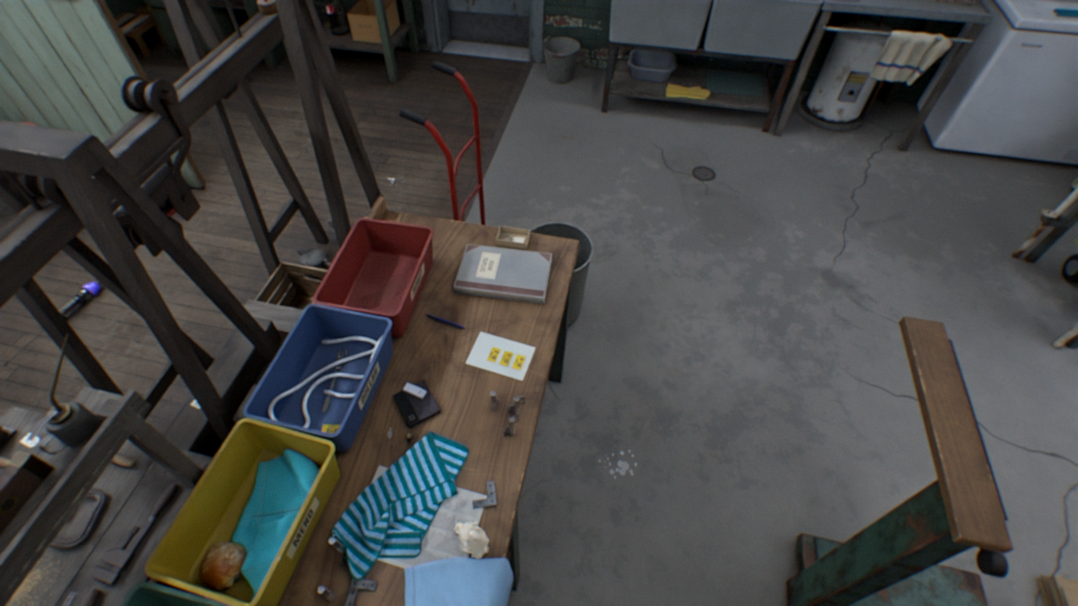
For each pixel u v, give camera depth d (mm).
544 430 2418
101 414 1173
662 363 2627
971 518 1163
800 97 4065
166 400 2544
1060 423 2399
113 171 1286
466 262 1853
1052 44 3013
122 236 1339
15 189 1406
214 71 1871
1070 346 2632
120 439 1194
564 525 2161
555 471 2300
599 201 3371
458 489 1390
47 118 3340
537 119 3941
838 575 1629
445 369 1617
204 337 2768
